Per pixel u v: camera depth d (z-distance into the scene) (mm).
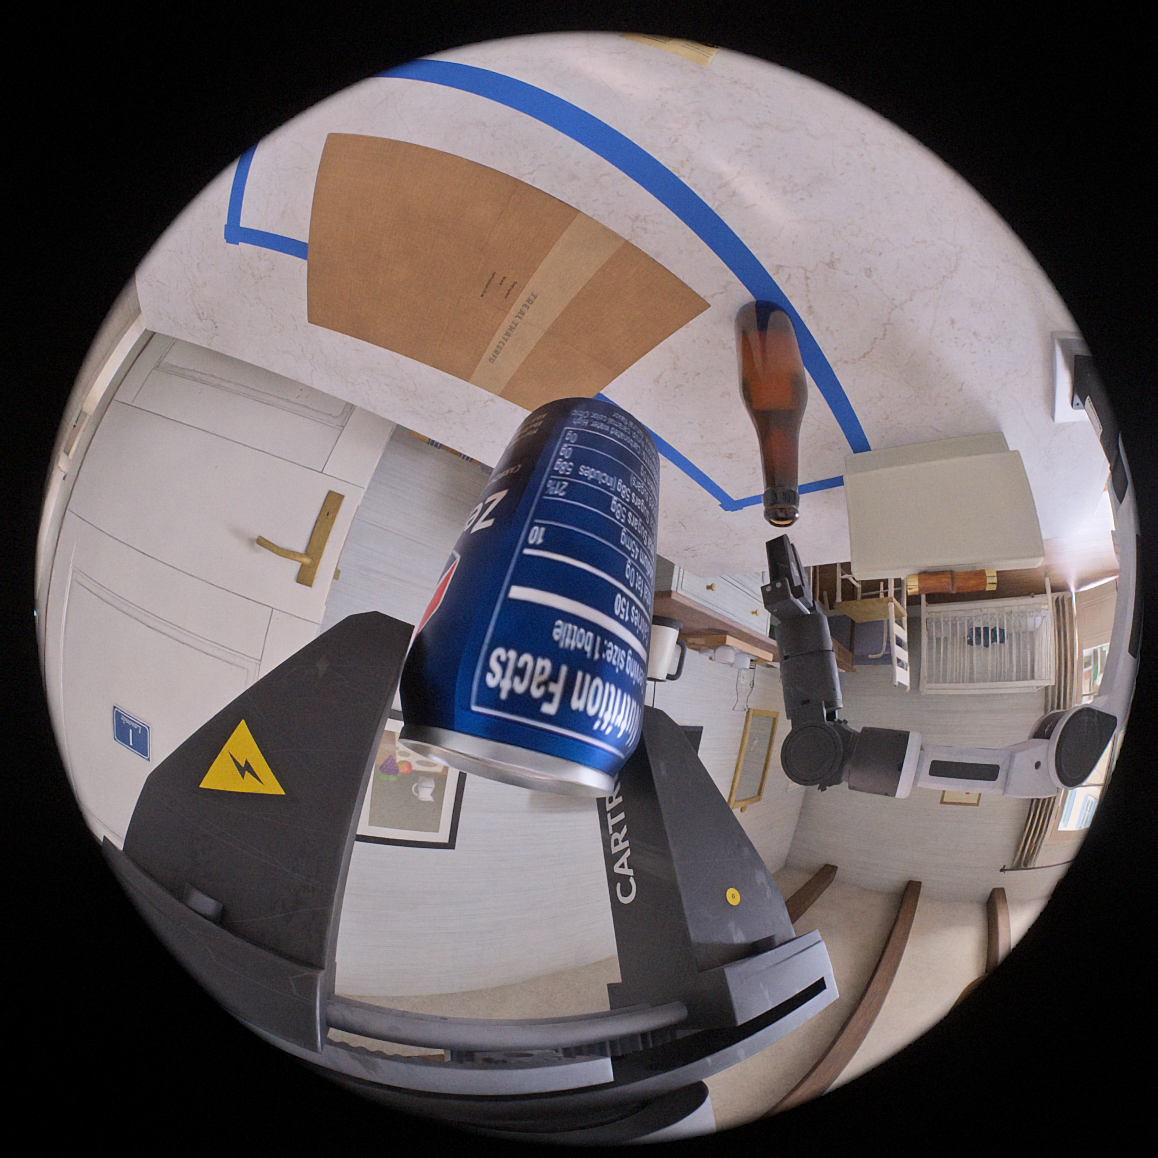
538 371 417
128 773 268
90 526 254
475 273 275
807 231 167
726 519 698
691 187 164
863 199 112
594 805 1500
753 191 151
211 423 472
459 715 61
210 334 286
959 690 2056
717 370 361
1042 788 89
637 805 80
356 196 160
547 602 72
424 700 65
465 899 1086
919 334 203
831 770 241
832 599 3148
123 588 334
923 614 2142
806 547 716
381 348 389
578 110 105
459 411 526
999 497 221
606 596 79
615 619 78
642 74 64
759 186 144
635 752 90
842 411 349
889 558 325
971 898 1112
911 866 1809
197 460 458
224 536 506
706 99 78
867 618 2043
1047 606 1214
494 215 208
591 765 67
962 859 1425
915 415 298
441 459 1224
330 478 648
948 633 2142
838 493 507
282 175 96
